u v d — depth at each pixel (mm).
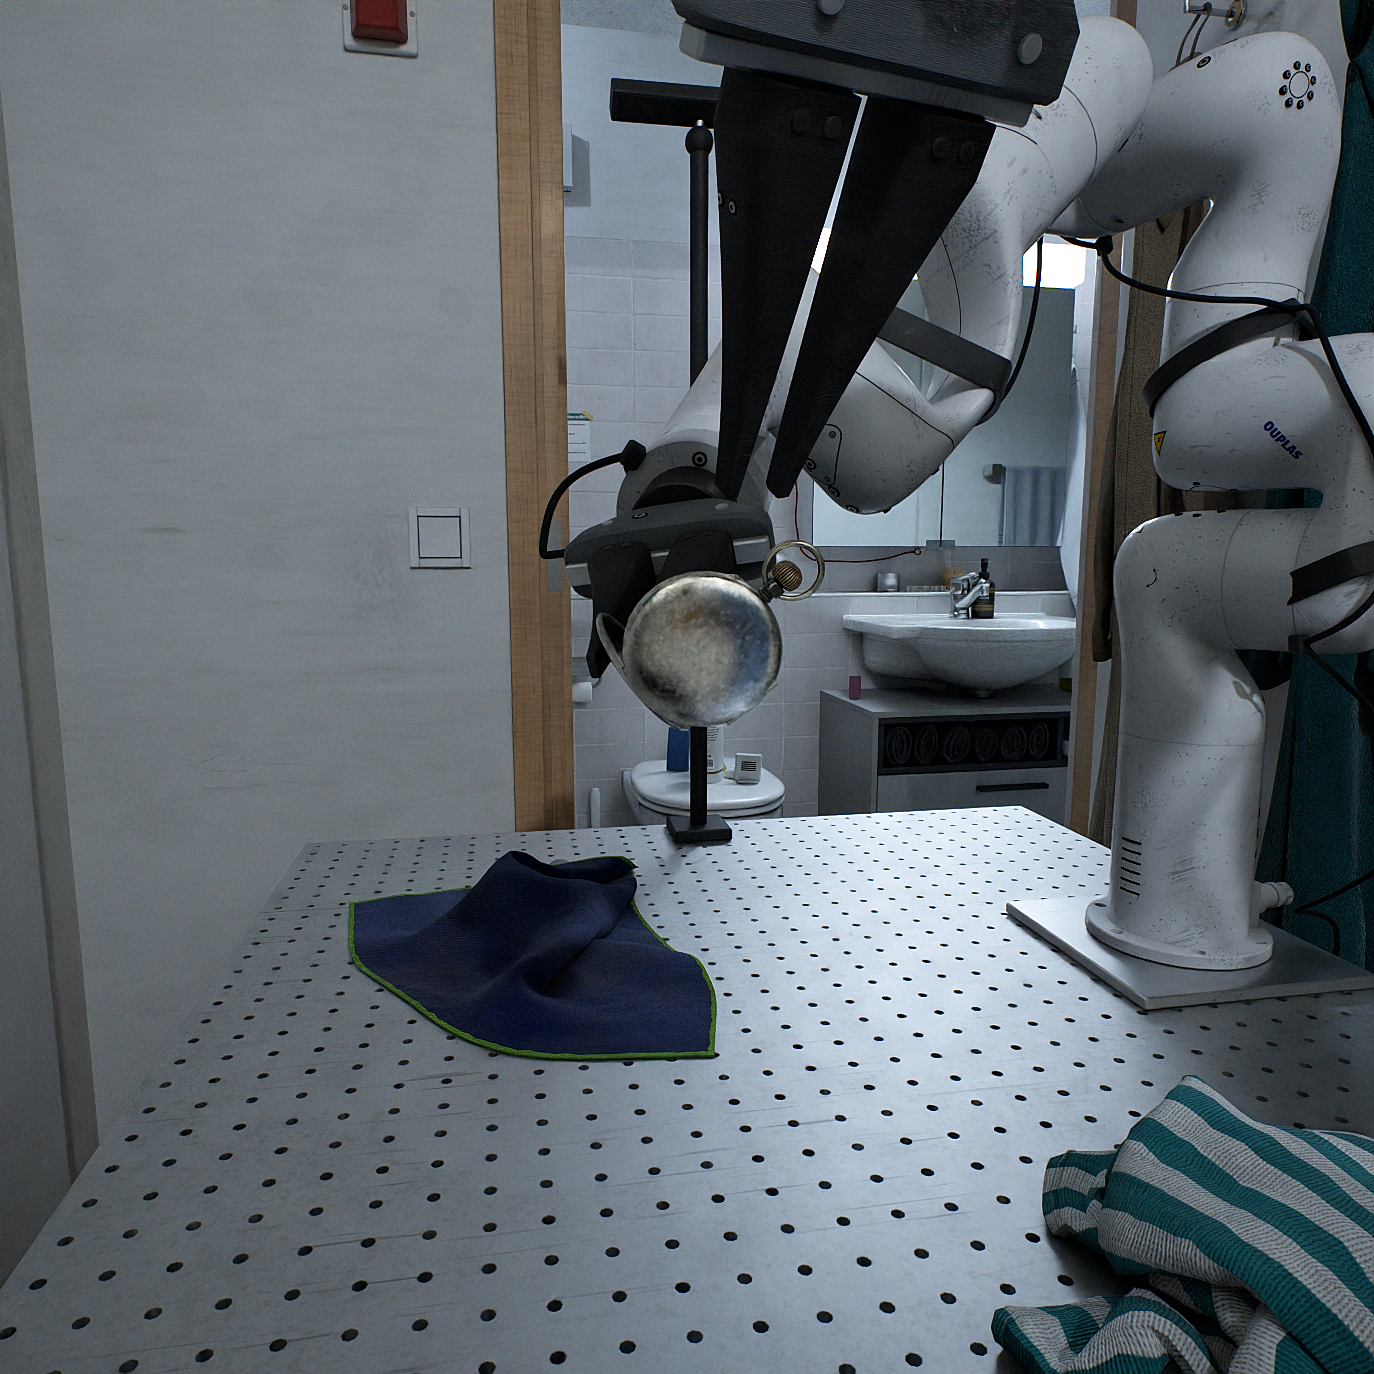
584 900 722
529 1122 501
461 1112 510
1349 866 973
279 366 1244
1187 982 643
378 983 664
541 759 1369
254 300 1227
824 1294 384
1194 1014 618
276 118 1204
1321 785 991
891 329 516
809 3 184
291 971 683
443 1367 350
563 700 1375
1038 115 537
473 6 1230
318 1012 622
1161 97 619
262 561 1272
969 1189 448
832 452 518
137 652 1258
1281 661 1078
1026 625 2697
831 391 259
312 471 1269
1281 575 603
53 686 1236
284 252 1227
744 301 232
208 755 1292
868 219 232
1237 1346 322
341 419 1267
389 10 1171
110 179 1178
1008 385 714
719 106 212
